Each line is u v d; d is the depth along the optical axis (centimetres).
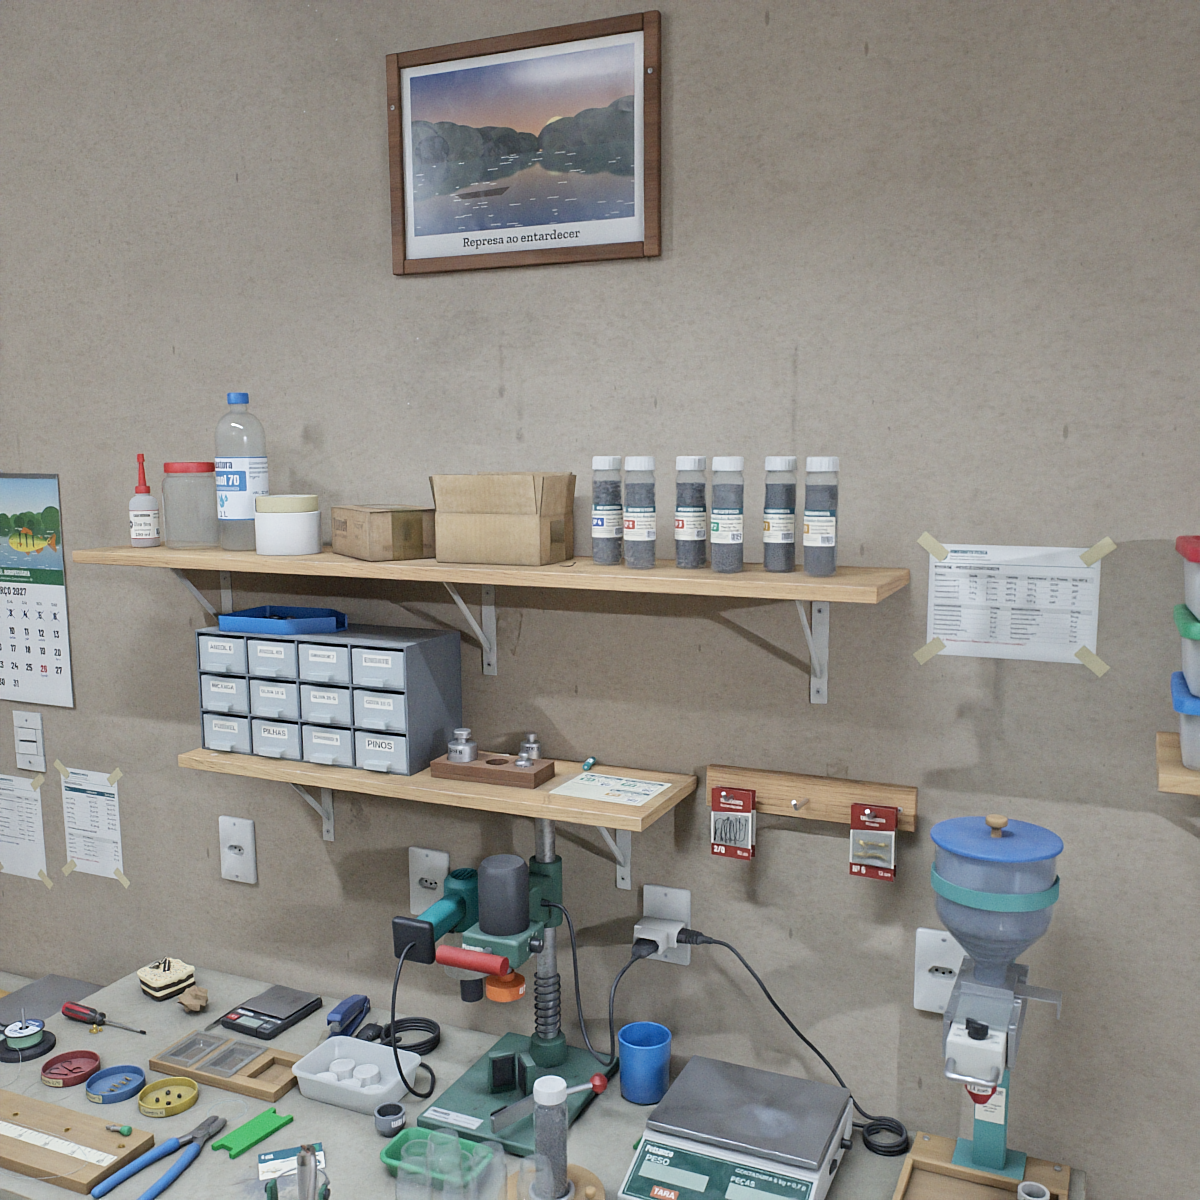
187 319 202.4
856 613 161.5
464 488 164.6
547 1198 146.7
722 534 151.9
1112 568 147.3
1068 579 149.6
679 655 173.2
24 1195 153.8
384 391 188.0
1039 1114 160.5
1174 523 143.8
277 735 184.0
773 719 168.5
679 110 162.0
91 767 227.0
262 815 210.8
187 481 207.3
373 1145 164.2
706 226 162.7
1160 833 149.3
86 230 209.0
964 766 158.3
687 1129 153.4
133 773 222.6
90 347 212.4
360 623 196.1
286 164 189.7
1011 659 153.9
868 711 162.7
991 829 141.0
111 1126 164.6
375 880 202.2
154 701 217.8
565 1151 147.9
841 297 156.5
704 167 161.7
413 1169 154.0
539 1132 146.7
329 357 191.4
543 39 167.1
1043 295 146.3
